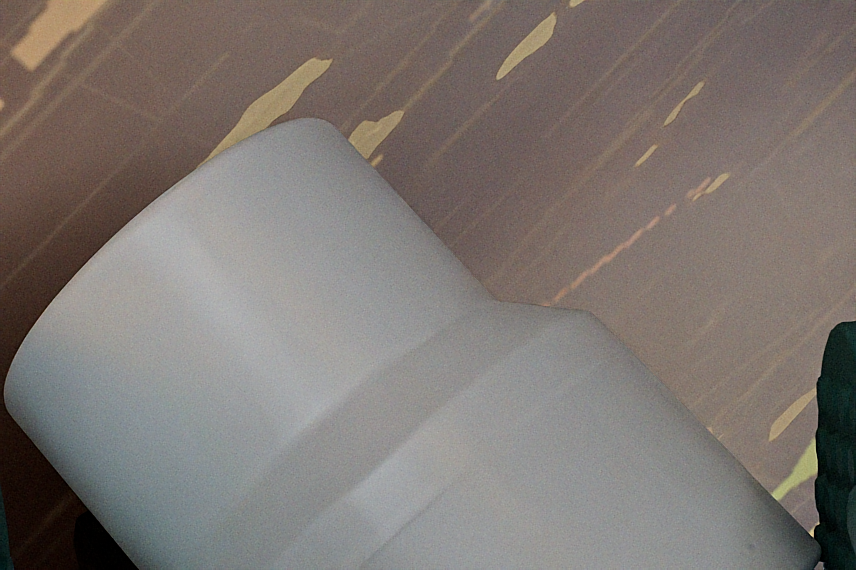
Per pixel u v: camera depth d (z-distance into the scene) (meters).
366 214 0.155
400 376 0.146
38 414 0.155
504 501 0.140
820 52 0.334
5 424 0.298
